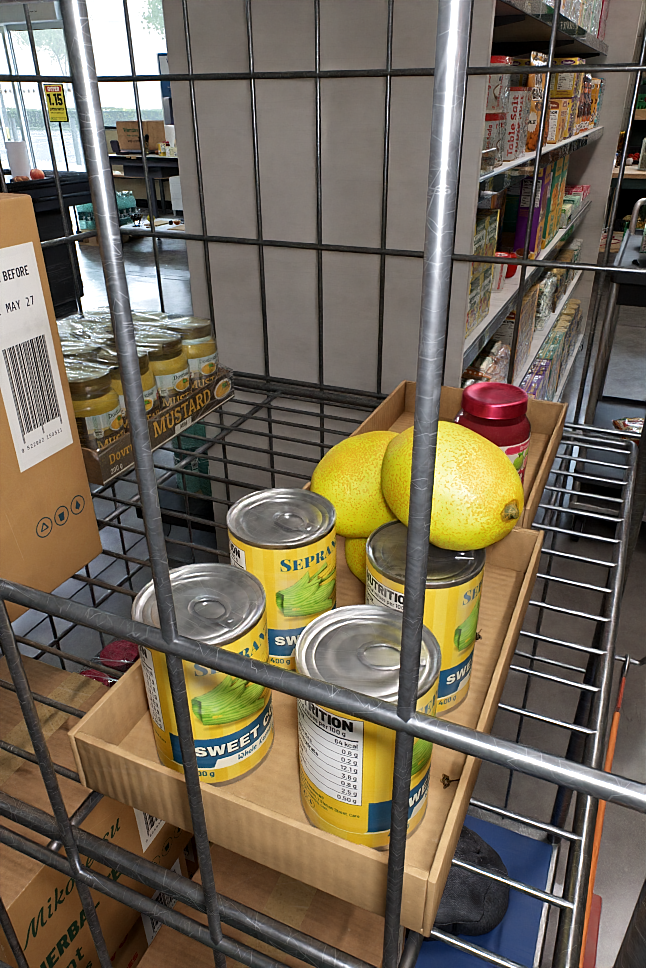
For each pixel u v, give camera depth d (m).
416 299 1.084
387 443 0.485
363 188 1.040
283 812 0.393
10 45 9.398
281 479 1.358
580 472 2.219
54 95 6.535
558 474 0.762
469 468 0.383
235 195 1.129
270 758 0.426
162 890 0.364
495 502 0.381
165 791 0.377
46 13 8.778
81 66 0.157
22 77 0.832
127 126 6.473
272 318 1.204
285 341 1.214
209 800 0.363
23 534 0.534
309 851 0.346
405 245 1.053
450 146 0.134
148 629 0.245
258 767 0.419
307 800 0.380
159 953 0.774
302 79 1.006
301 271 1.142
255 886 0.839
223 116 1.078
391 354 1.143
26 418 0.513
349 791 0.349
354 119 1.001
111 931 0.806
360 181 1.038
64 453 0.557
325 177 1.056
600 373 2.062
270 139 1.064
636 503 0.860
